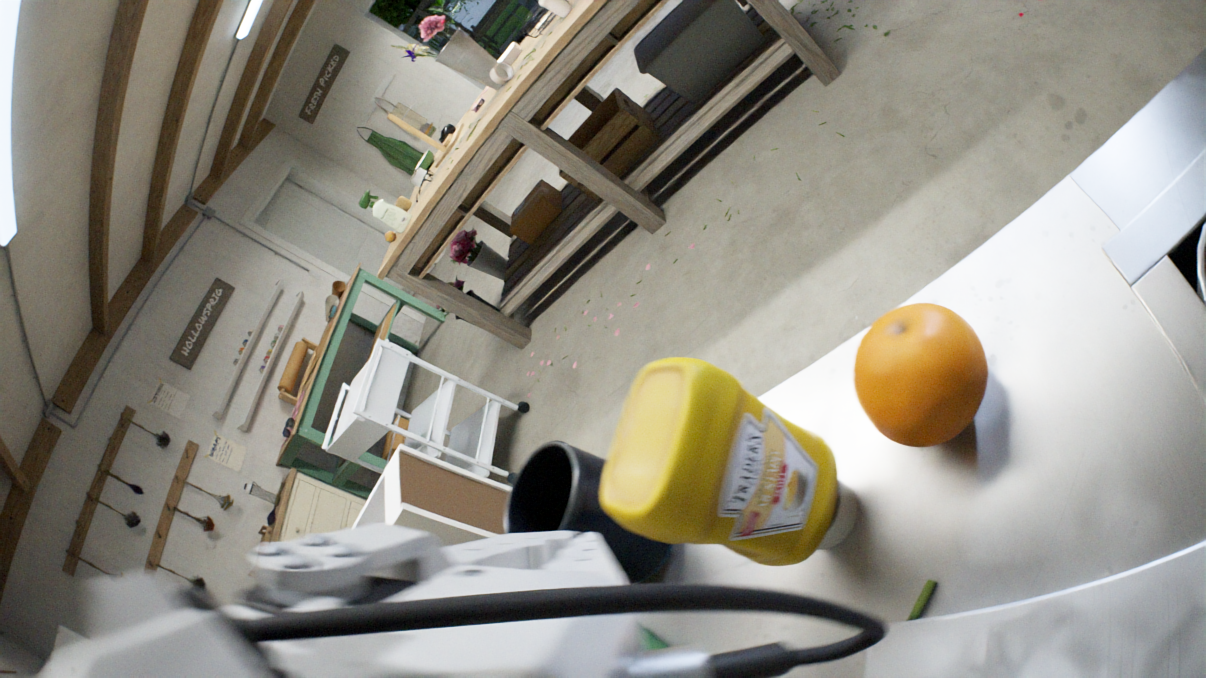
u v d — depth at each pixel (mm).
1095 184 196
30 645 1325
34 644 1353
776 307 1624
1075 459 167
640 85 3518
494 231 4616
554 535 140
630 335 2204
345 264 5874
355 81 4780
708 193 2223
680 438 185
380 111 5062
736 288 1817
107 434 2473
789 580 265
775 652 73
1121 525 134
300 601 70
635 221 2379
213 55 2645
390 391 2169
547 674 51
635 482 192
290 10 3541
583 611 50
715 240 2036
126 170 2270
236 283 3858
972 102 1259
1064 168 940
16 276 1409
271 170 4724
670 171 2582
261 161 4678
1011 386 210
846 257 1473
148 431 2654
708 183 2259
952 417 196
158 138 2523
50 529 1840
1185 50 607
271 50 3774
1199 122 134
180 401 3023
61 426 2209
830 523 235
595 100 2822
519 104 1961
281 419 3587
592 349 2391
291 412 3680
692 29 2005
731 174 2149
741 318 1731
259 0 2659
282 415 3610
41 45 924
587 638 62
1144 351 151
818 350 1418
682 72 2177
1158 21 684
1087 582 136
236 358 3478
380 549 86
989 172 1144
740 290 1795
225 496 2947
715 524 192
